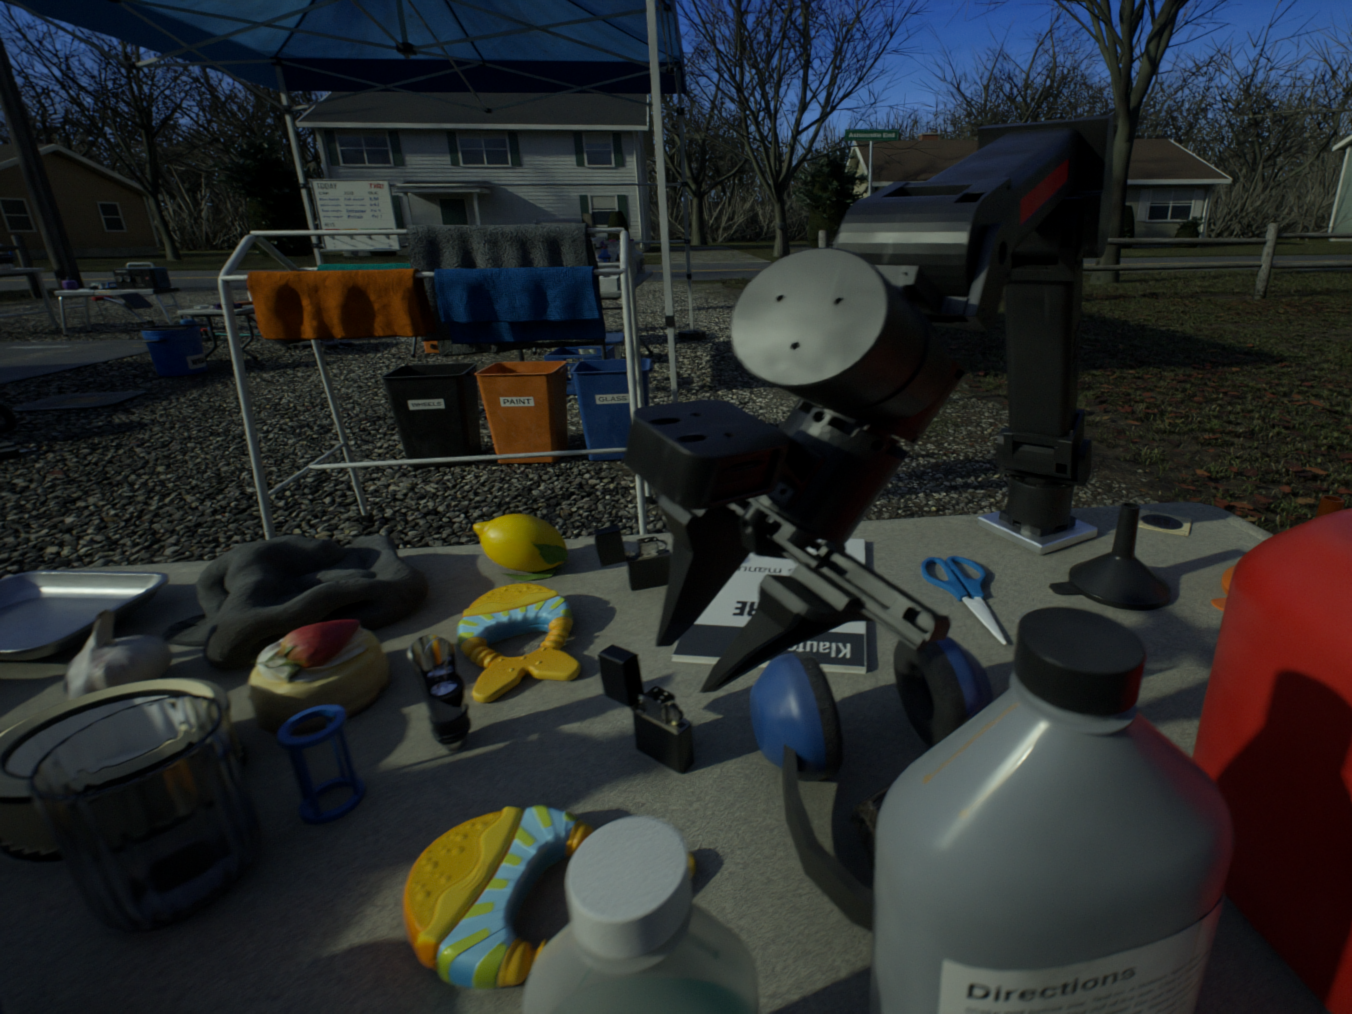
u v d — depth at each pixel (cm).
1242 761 30.5
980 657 50.8
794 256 25.2
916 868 19.5
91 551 210.0
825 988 28.8
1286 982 28.9
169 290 662.7
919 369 26.0
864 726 43.9
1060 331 55.2
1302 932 28.1
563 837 34.1
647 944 18.4
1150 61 1006.3
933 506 238.9
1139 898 19.0
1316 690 26.7
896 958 20.8
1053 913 18.5
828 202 2659.7
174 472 280.3
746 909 32.1
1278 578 29.1
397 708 45.9
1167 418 348.1
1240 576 31.0
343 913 32.1
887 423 28.8
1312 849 27.4
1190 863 19.5
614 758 41.4
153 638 48.5
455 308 170.4
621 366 299.1
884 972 21.8
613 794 38.7
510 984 28.3
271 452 304.0
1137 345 561.9
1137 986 20.2
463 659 51.0
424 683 41.3
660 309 833.9
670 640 33.0
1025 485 68.0
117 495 255.6
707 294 1019.5
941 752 21.3
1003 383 426.6
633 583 60.2
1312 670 26.8
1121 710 18.7
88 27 363.1
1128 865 18.9
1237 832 31.0
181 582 62.6
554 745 42.5
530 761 41.2
